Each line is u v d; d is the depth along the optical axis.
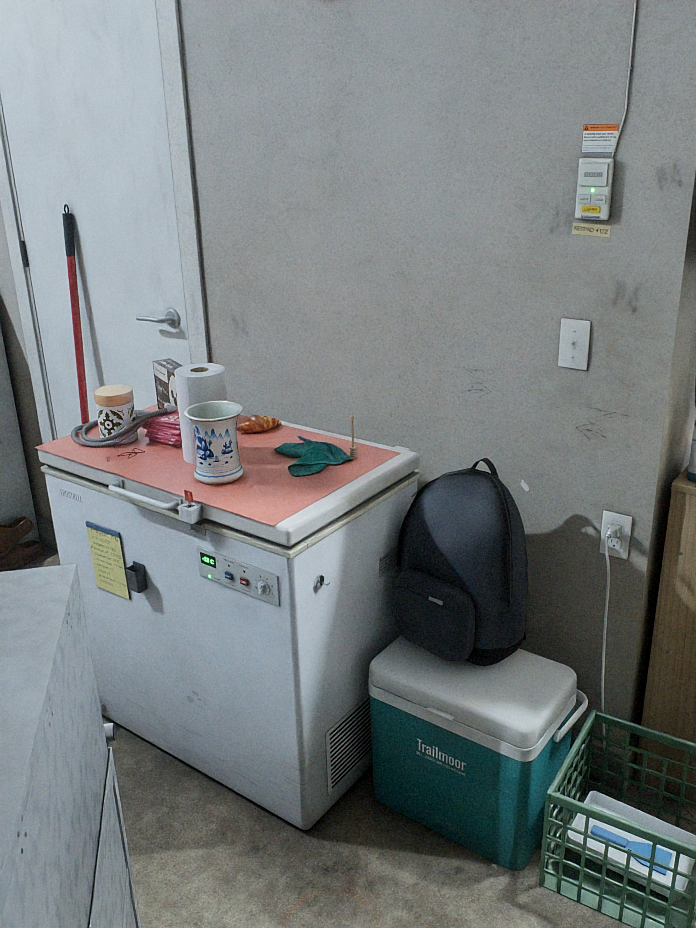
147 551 2.122
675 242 1.732
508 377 2.061
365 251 2.192
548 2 1.729
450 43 1.880
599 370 1.917
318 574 1.908
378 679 2.063
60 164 2.801
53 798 0.926
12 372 3.385
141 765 2.371
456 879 1.991
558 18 1.728
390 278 2.172
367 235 2.172
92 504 2.203
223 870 2.032
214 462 1.987
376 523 2.068
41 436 3.385
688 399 1.999
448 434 2.221
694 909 1.780
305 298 2.361
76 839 1.029
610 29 1.676
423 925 1.880
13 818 0.766
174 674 2.230
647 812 2.166
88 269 2.890
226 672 2.086
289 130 2.212
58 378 3.206
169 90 2.397
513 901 1.932
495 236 1.963
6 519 3.484
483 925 1.877
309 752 2.035
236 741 2.157
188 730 2.278
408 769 2.106
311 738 2.029
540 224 1.890
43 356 3.219
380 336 2.250
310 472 2.054
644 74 1.666
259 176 2.320
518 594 1.953
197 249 2.535
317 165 2.195
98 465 2.140
